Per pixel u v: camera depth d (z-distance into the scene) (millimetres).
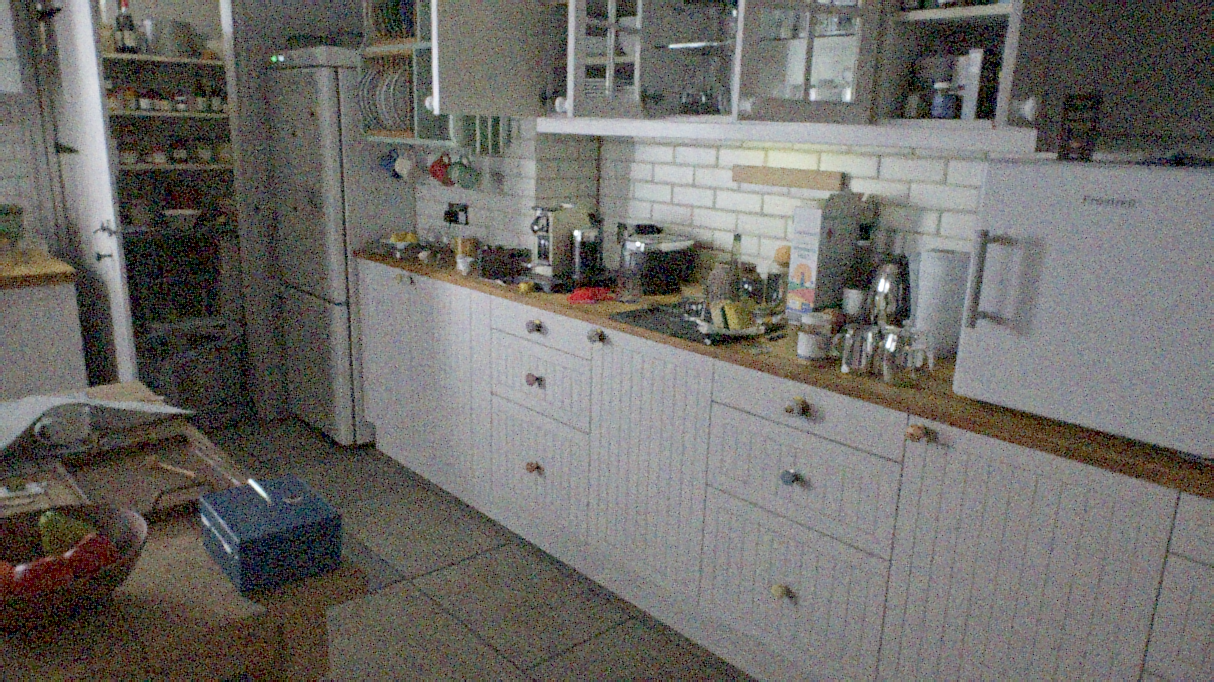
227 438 3928
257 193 3921
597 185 3294
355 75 3451
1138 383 1499
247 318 4169
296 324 3950
